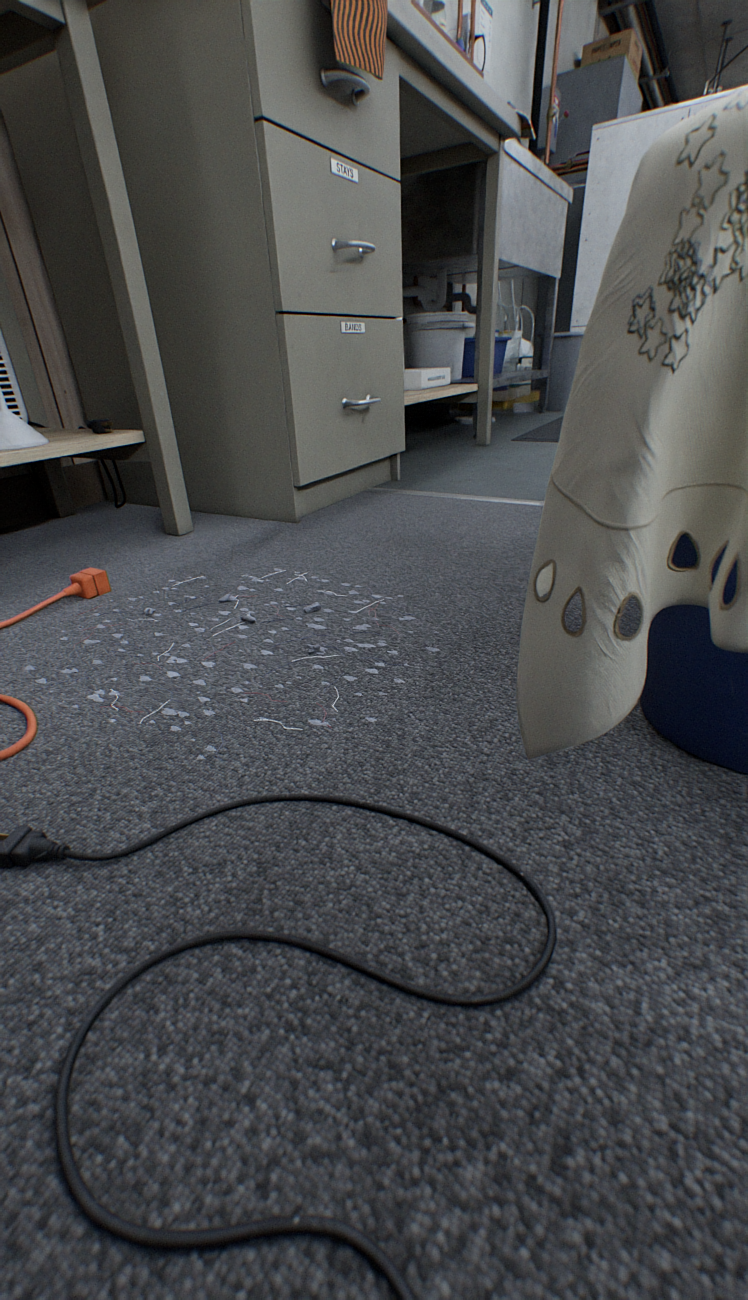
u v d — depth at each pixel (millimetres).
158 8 867
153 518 1252
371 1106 255
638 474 307
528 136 1634
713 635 321
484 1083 261
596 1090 257
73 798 447
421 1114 251
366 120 1066
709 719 431
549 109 3192
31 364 1176
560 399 2852
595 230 3085
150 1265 216
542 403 2799
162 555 1006
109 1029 290
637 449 304
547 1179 231
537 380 4324
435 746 486
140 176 999
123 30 908
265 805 431
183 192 970
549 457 1706
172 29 869
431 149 1668
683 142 275
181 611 775
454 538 1015
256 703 560
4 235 1149
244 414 1103
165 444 1040
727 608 303
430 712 532
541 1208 224
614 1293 205
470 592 788
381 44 968
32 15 763
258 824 414
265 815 422
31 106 1053
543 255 2279
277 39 854
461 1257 213
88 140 840
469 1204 225
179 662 641
